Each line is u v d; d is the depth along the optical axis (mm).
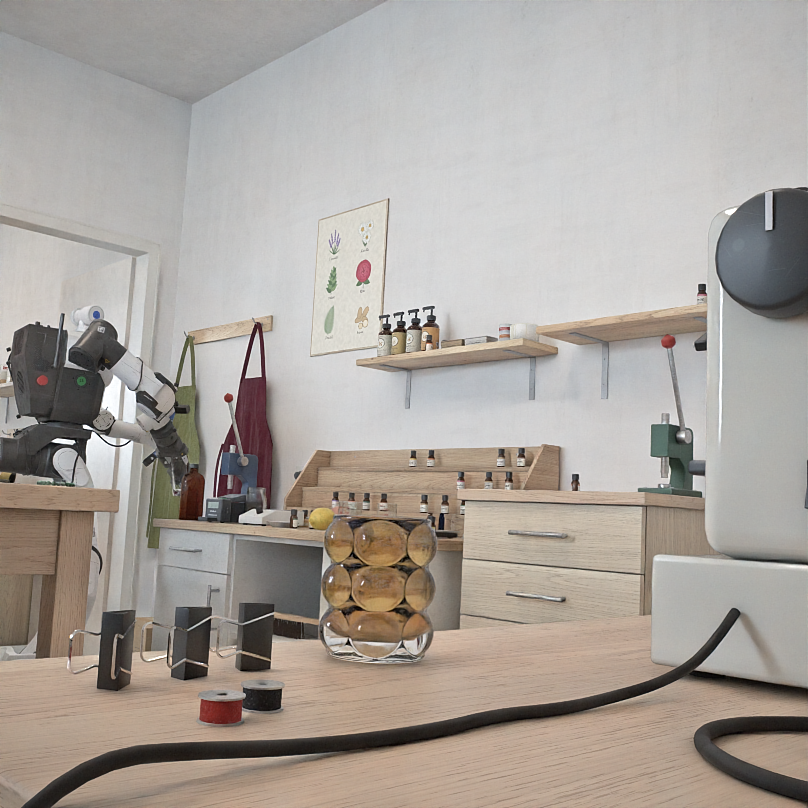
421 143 3557
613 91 2930
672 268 2703
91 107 4501
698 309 2384
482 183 3298
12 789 294
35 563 1547
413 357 3188
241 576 3146
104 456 4757
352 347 3697
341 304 3779
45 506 1526
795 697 519
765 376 550
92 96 4507
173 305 4766
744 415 556
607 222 2888
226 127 4620
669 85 2782
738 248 544
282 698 450
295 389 3950
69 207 4399
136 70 4541
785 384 540
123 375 3011
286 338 4040
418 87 3608
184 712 408
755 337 557
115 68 4529
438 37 3558
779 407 541
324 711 426
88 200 4468
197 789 298
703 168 2667
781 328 546
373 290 3645
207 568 3206
